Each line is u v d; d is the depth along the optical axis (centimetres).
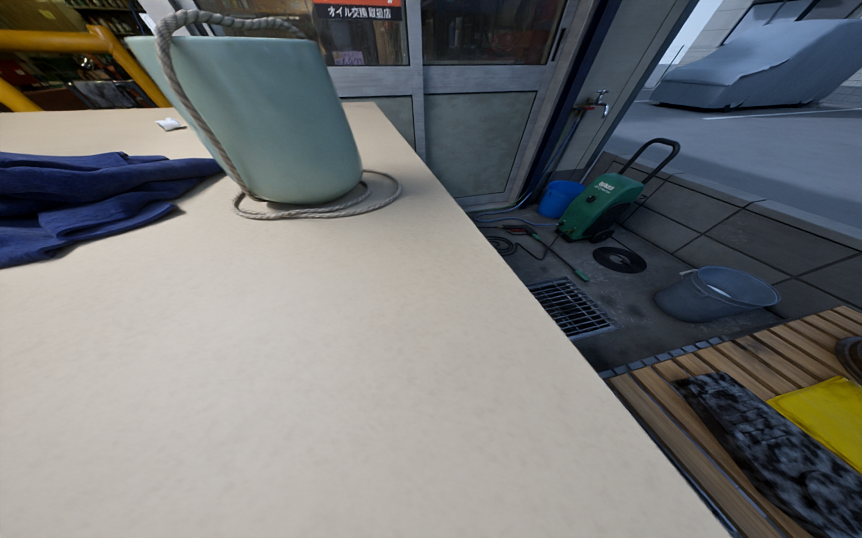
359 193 30.8
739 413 40.0
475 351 14.4
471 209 174.3
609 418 11.8
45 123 60.7
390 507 9.5
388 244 22.5
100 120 63.6
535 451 10.8
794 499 32.4
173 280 18.9
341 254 21.4
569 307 121.1
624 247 140.5
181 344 14.7
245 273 19.5
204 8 424.6
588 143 146.8
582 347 92.4
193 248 22.0
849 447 38.6
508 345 14.7
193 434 11.3
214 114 17.4
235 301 17.3
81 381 13.1
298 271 19.7
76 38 108.6
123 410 12.0
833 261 87.0
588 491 9.8
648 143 104.3
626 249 139.1
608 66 110.6
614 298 111.1
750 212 102.4
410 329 15.6
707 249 119.7
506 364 13.8
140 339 15.0
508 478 10.1
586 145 147.7
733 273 94.9
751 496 34.9
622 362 88.0
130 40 14.8
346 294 17.8
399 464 10.5
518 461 10.5
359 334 15.3
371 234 23.8
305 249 21.9
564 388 12.9
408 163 39.3
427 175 35.4
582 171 166.5
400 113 109.5
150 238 23.2
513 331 15.5
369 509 9.4
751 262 106.6
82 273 19.5
